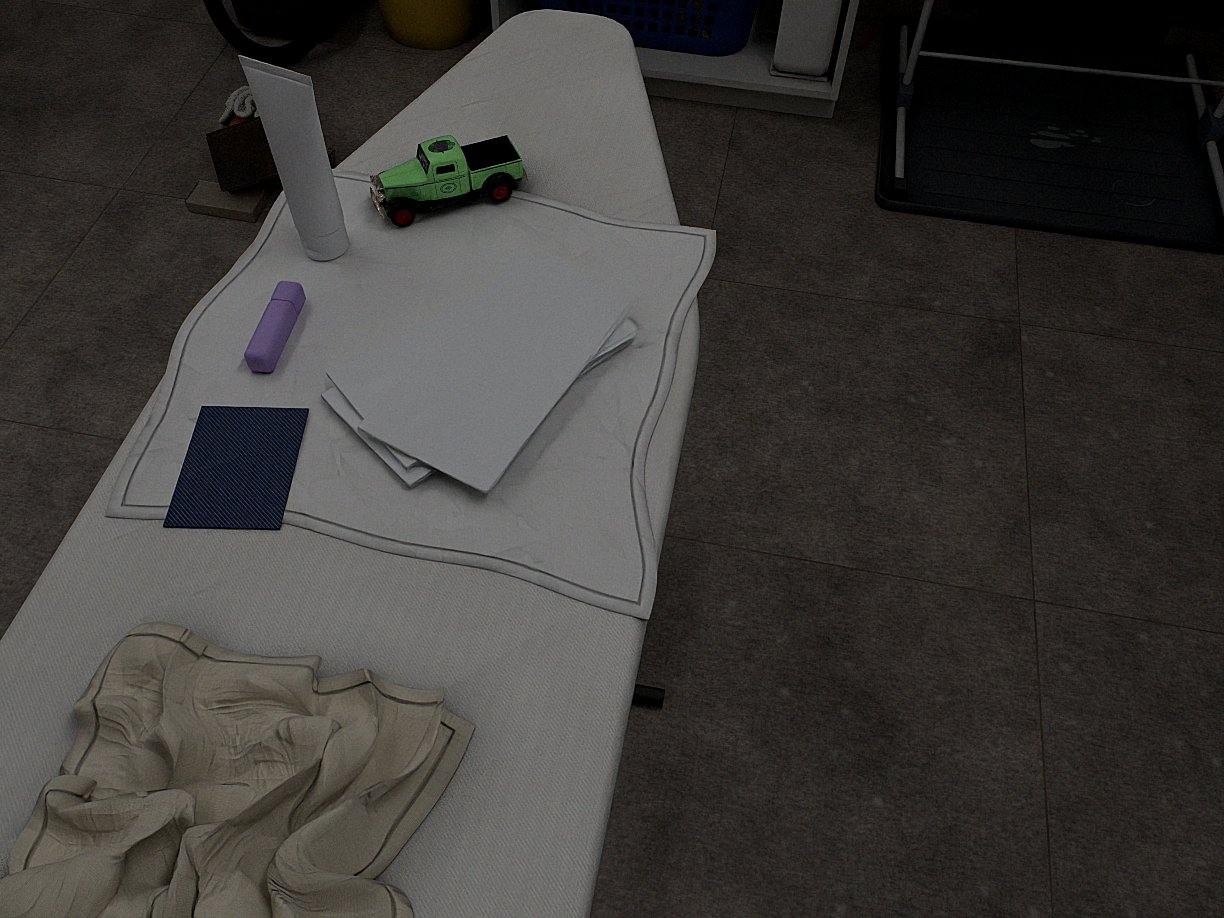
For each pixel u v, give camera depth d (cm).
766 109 243.2
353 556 67.1
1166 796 148.1
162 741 56.1
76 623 64.0
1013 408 190.3
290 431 72.7
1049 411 190.0
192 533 68.0
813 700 155.7
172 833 55.0
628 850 142.2
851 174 229.8
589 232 85.8
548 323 77.4
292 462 71.2
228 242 213.4
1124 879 141.3
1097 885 140.7
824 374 194.6
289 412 73.7
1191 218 221.8
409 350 75.8
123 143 231.9
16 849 55.0
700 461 182.0
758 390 192.0
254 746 58.1
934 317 203.9
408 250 84.3
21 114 237.2
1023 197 225.3
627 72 99.7
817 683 157.3
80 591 65.3
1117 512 177.0
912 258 213.9
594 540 68.0
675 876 140.3
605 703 61.4
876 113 243.4
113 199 220.7
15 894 49.9
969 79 251.1
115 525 68.2
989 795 147.6
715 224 219.3
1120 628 163.8
